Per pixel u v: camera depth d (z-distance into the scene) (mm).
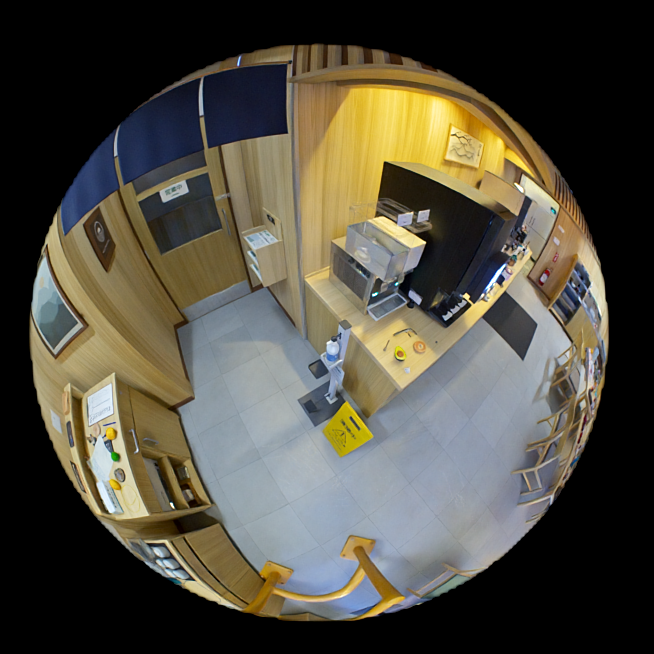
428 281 1197
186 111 439
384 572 964
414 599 549
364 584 890
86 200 399
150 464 999
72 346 722
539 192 2711
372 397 1516
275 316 2466
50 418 349
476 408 1819
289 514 1333
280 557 1088
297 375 2052
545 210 2633
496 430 1656
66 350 688
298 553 1123
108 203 959
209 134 609
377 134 962
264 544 1155
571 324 2202
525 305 2756
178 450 1334
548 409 1674
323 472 1547
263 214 1606
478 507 1218
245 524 1250
